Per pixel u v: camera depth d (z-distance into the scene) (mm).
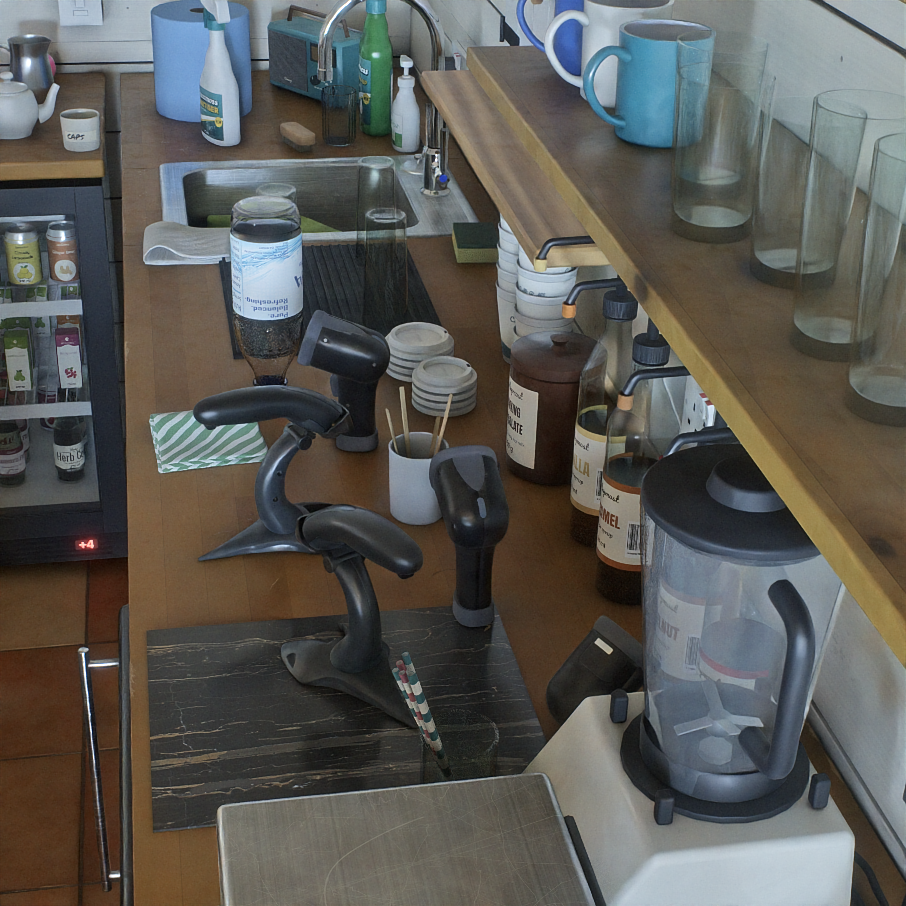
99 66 3408
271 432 1982
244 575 1695
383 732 1465
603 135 1431
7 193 2890
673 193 1298
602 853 1145
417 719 1262
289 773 1411
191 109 3095
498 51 1682
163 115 3136
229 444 1940
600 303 2130
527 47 1700
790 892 1135
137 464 1901
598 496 1722
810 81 1413
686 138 1318
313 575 1699
